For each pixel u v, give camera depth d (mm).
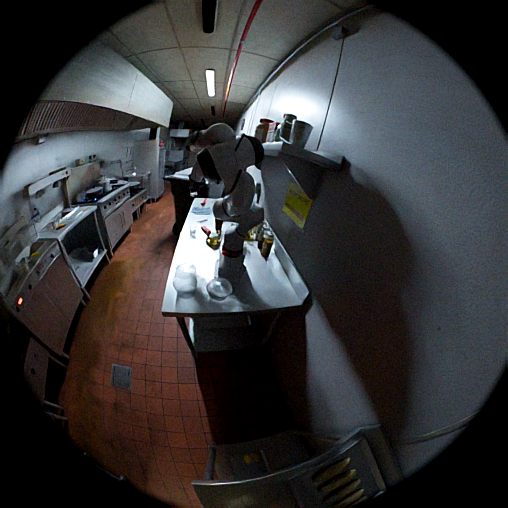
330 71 421
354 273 495
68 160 694
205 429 574
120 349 844
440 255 208
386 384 262
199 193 2047
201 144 478
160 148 2856
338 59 325
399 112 226
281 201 1077
